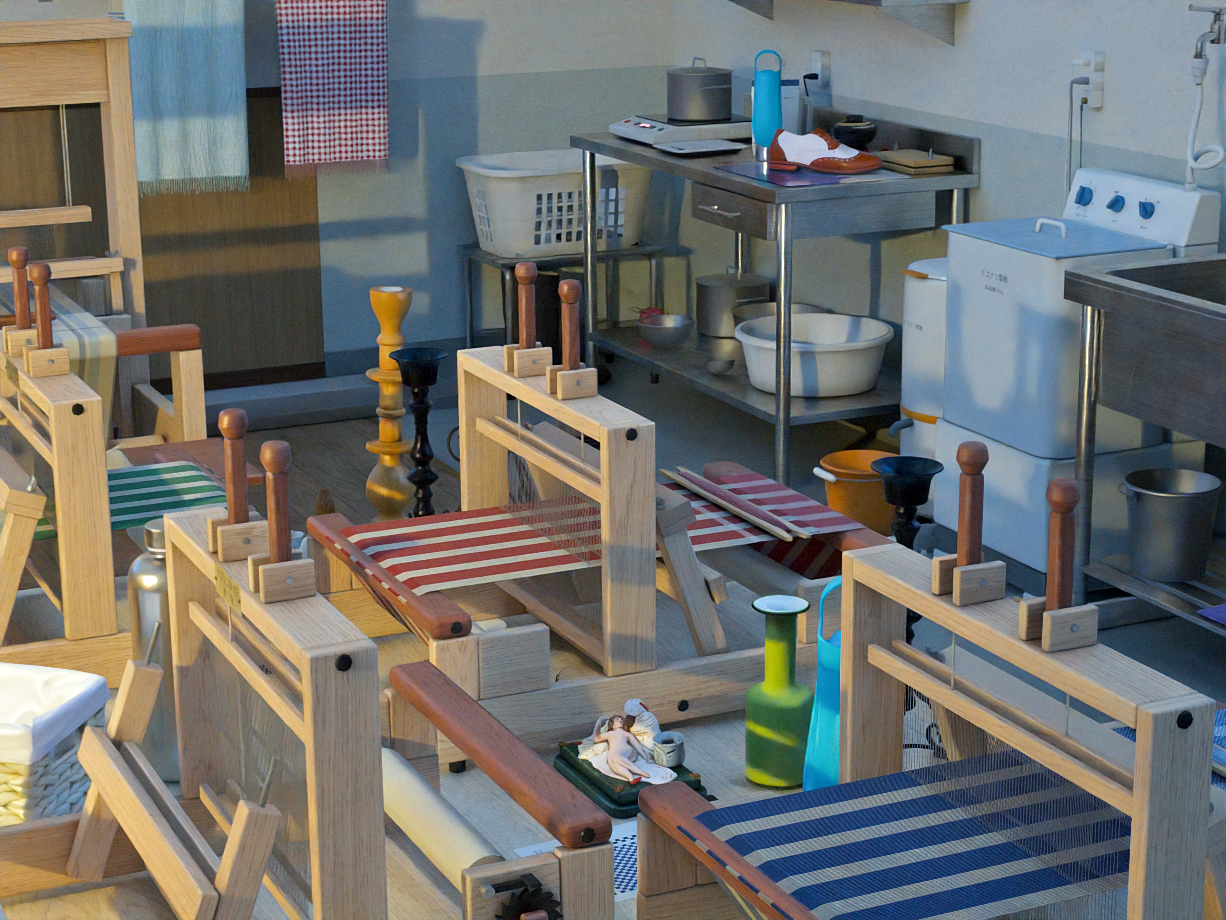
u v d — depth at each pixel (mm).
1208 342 4359
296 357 7152
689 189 7471
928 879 1755
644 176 7080
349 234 7132
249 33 6856
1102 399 4679
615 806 2294
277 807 1925
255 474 4220
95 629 2594
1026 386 4976
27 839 2101
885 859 1791
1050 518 1725
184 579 2106
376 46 6753
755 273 7135
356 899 1800
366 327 7226
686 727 2524
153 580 2333
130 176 4792
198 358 4490
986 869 1771
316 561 2722
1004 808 1881
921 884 1748
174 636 2118
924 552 5431
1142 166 5367
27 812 2176
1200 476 4765
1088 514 4772
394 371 3097
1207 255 4803
